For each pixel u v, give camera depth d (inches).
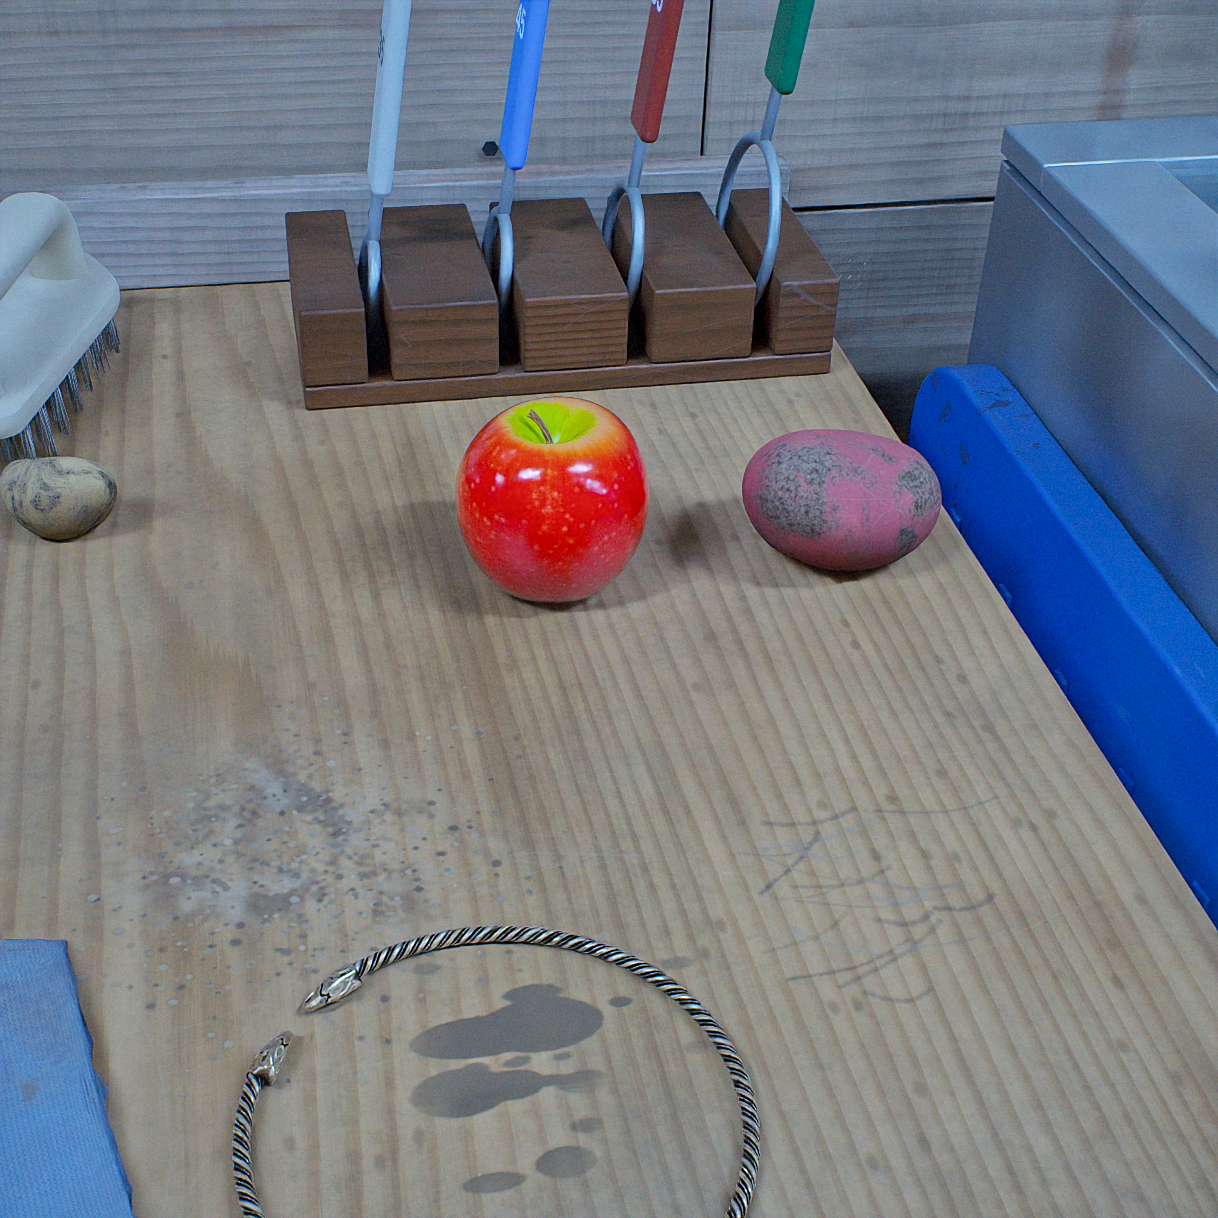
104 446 30.69
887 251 39.79
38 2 33.20
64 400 31.92
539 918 21.98
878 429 31.98
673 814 23.58
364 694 25.42
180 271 35.46
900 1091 20.00
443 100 35.79
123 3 33.50
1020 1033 20.74
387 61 30.14
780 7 31.75
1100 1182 19.11
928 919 22.17
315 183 35.22
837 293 32.59
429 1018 20.64
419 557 28.26
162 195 34.54
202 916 21.84
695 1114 19.66
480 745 24.60
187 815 23.28
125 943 21.44
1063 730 25.25
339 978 20.63
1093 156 32.25
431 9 34.68
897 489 27.13
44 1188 18.41
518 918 21.97
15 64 33.76
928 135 38.27
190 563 27.93
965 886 22.66
